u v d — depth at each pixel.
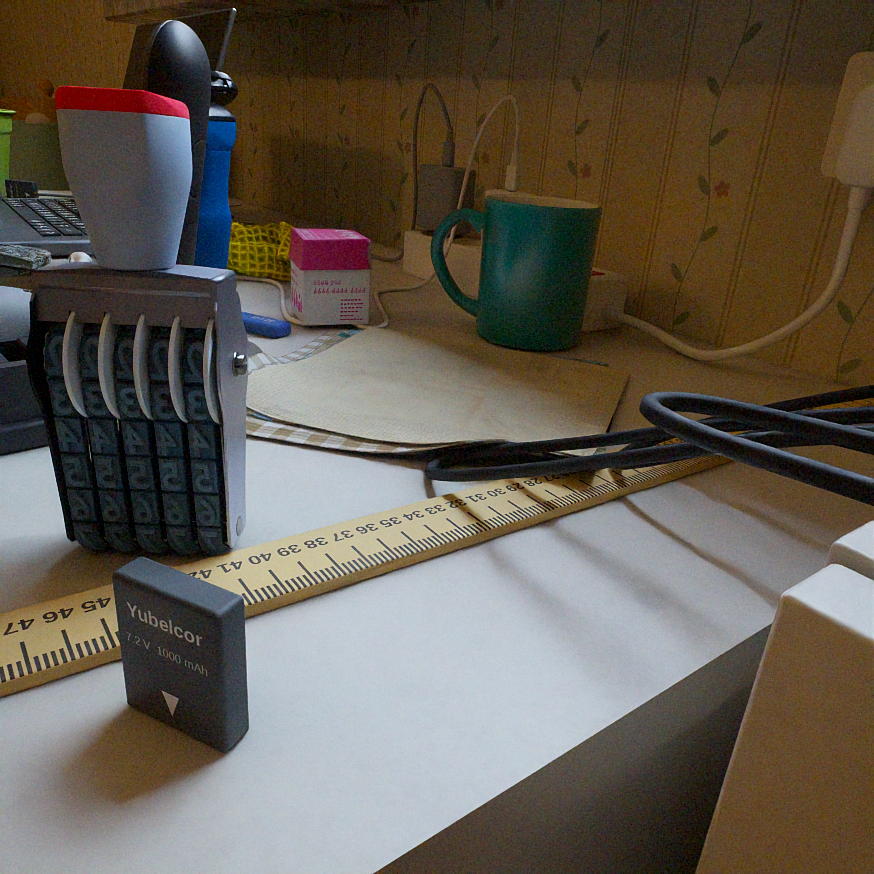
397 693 0.195
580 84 0.615
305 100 0.971
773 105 0.493
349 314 0.517
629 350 0.525
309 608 0.226
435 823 0.160
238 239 0.660
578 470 0.247
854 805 0.110
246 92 1.102
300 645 0.210
